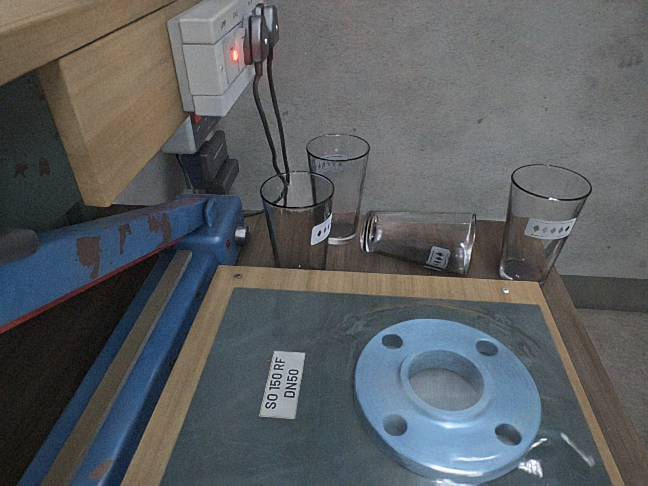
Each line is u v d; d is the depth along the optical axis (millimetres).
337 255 693
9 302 277
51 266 312
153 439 380
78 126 295
